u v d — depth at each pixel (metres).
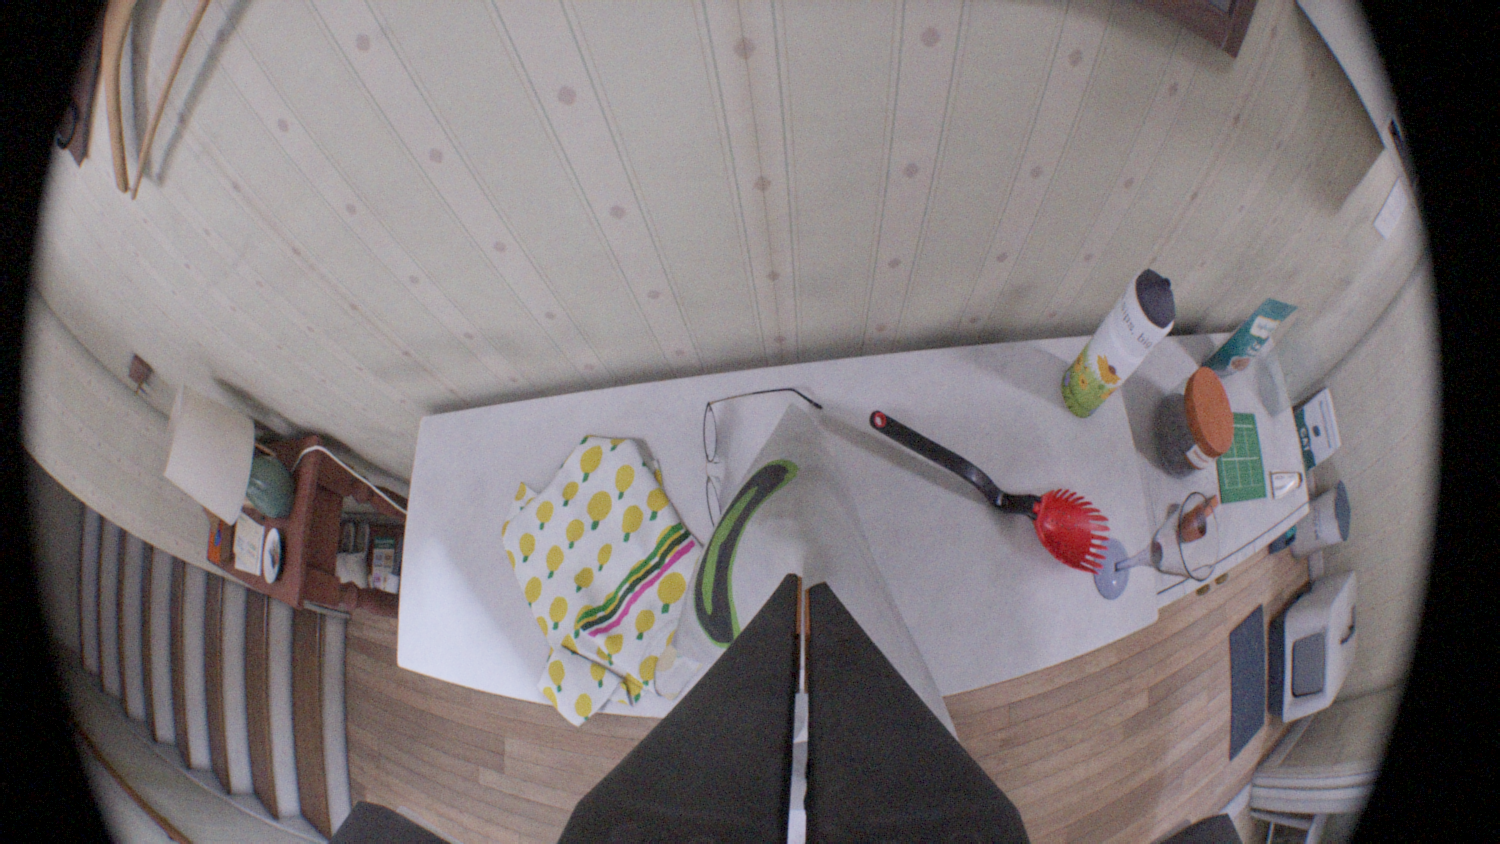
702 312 0.505
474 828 1.100
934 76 0.264
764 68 0.269
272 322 0.411
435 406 0.668
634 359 0.583
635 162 0.331
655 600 0.490
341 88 0.211
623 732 1.174
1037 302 0.485
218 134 0.171
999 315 0.512
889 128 0.306
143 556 0.686
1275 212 0.241
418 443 0.640
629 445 0.547
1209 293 0.417
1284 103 0.128
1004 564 0.449
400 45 0.205
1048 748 0.934
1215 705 0.755
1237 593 0.850
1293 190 0.196
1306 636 0.471
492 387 0.625
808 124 0.307
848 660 0.087
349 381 0.573
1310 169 0.152
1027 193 0.344
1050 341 0.520
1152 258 0.385
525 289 0.449
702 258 0.431
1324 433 0.608
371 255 0.365
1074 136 0.280
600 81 0.268
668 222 0.389
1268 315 0.310
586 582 0.520
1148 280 0.308
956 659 0.427
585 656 0.486
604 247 0.409
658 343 0.554
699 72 0.270
